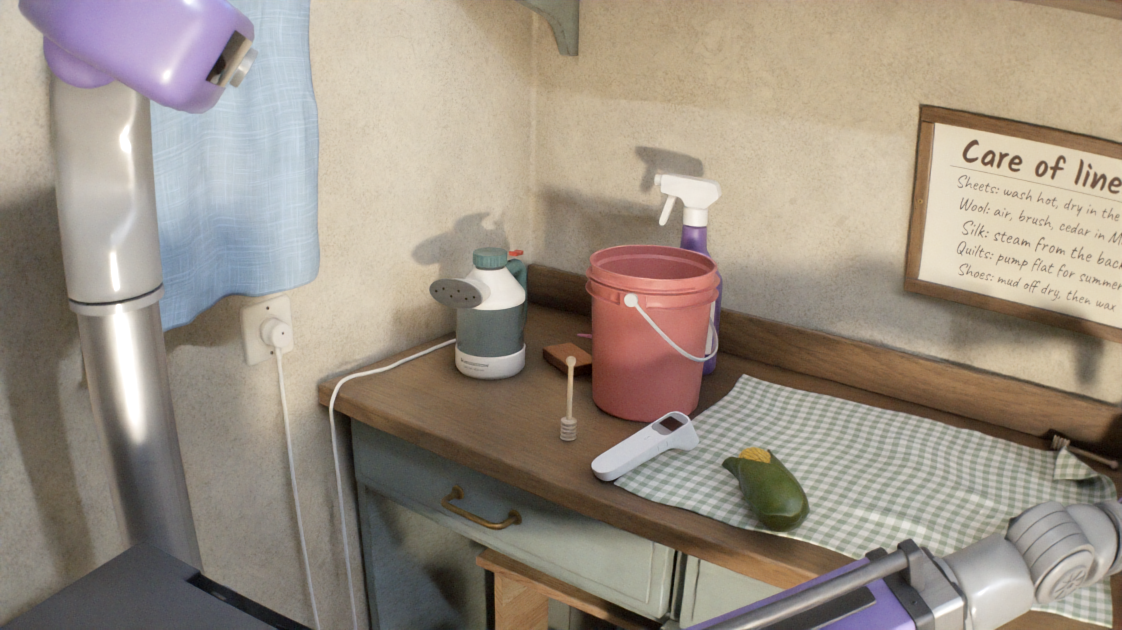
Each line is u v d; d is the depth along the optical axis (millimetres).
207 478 1164
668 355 1143
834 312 1320
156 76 346
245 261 865
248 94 820
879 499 983
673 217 1453
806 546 899
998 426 1162
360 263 1320
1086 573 578
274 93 855
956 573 591
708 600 985
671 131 1412
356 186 1278
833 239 1290
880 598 587
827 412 1211
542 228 1626
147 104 437
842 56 1201
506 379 1310
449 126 1407
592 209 1548
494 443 1119
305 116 882
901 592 581
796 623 592
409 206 1377
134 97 423
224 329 1141
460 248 1496
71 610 373
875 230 1244
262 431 1231
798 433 1150
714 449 1100
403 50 1286
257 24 813
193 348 1105
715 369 1359
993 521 923
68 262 437
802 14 1219
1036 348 1128
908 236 1214
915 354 1253
